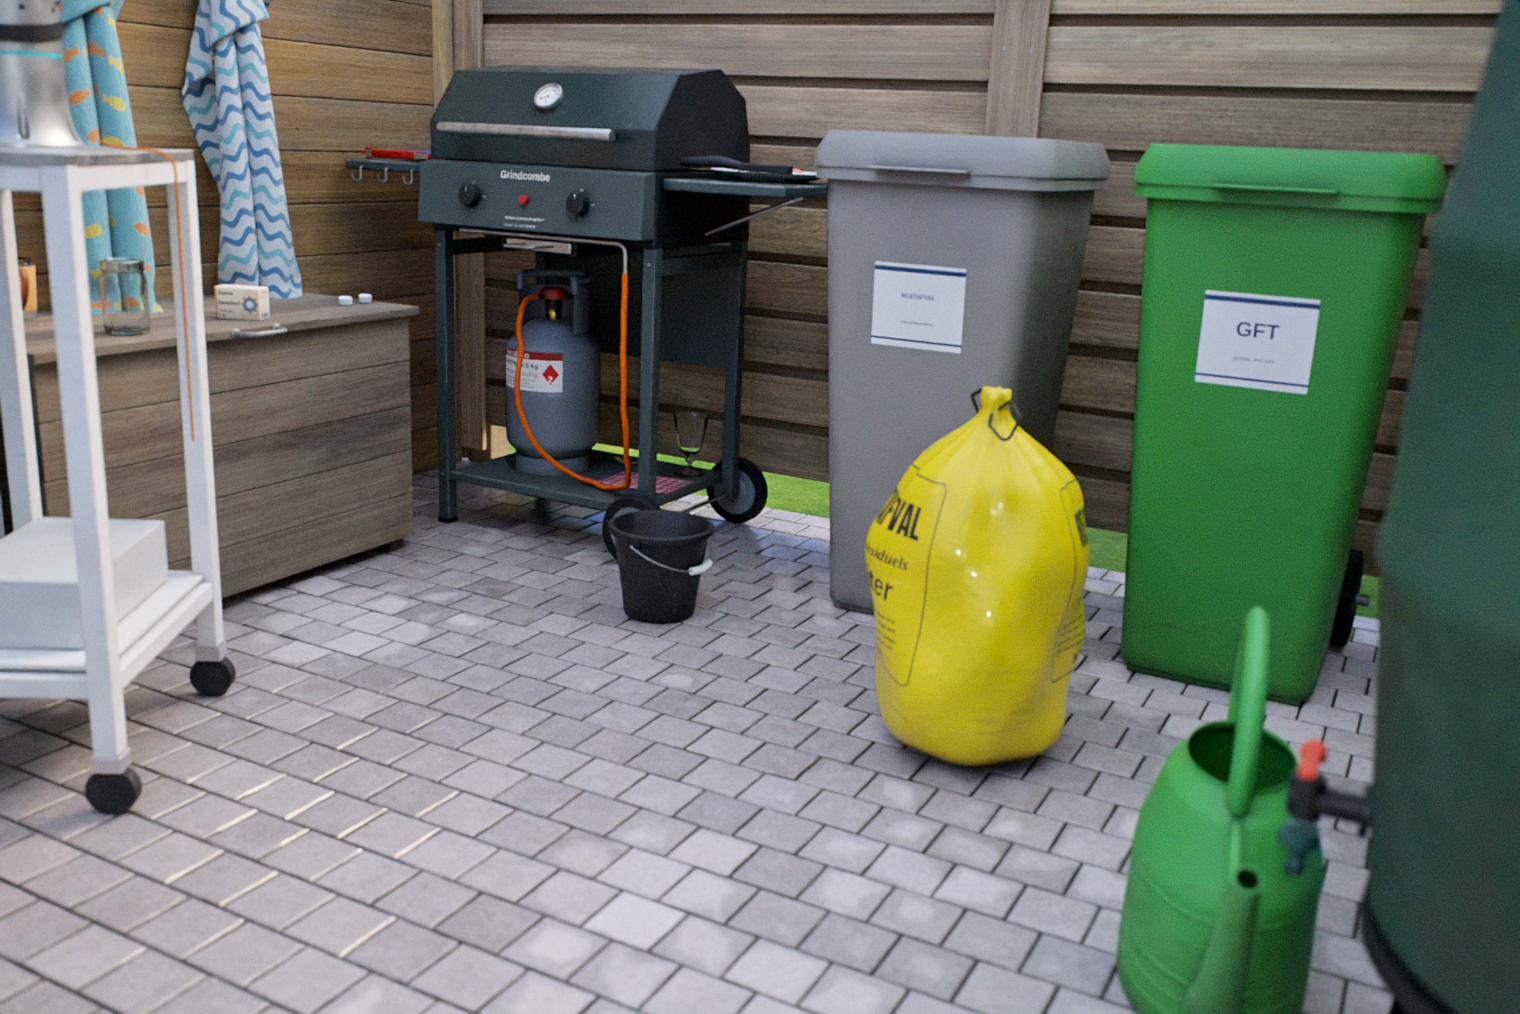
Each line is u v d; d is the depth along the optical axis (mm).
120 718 1842
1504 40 947
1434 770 990
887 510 2121
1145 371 2401
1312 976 1624
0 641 1855
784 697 2369
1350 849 1931
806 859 1843
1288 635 2395
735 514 3458
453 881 1750
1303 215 2207
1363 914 1151
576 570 3003
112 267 2355
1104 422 3023
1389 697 1060
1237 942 1208
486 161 3234
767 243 3322
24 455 2131
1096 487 3062
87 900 1668
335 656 2456
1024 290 2480
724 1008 1512
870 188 2550
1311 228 2206
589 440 3283
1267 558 2378
